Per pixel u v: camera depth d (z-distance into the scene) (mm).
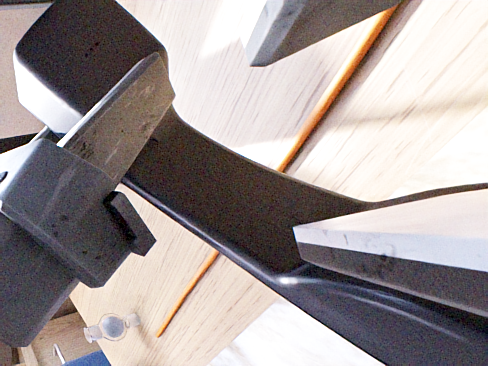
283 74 130
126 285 327
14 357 925
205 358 227
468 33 83
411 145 98
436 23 88
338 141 117
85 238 60
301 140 126
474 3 81
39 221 58
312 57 118
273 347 165
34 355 670
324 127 120
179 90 188
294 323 150
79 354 680
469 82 85
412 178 99
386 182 106
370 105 106
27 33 95
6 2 152
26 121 394
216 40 156
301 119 127
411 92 96
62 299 88
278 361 164
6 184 64
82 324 758
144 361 330
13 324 82
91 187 56
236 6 142
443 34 87
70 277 84
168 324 265
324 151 122
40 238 59
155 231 250
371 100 105
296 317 149
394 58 97
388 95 101
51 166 60
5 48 327
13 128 395
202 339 225
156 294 272
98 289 414
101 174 56
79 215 57
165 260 246
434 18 88
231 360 199
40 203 59
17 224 66
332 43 111
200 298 216
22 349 688
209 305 209
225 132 164
